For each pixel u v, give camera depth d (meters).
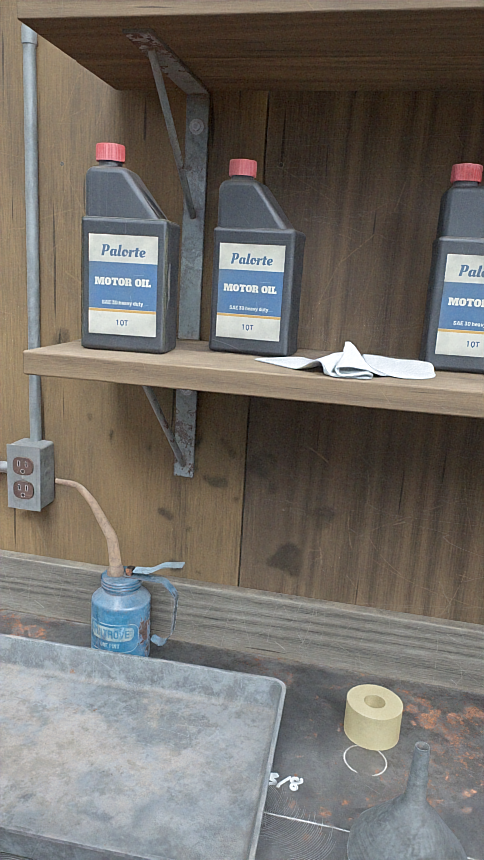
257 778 0.764
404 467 0.926
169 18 0.626
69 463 1.042
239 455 0.976
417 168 0.838
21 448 0.997
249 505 0.990
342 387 0.660
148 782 0.749
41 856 0.637
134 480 1.023
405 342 0.888
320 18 0.604
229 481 0.988
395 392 0.650
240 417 0.963
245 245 0.776
